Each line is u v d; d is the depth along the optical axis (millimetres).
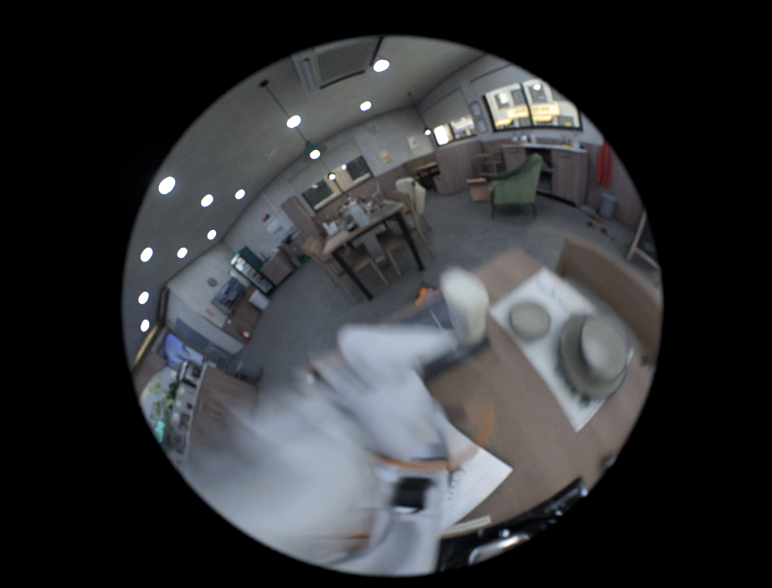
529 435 133
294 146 1981
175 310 1594
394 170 3710
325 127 1923
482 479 118
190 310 1840
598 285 181
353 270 1495
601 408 75
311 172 3112
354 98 1254
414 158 3431
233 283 3375
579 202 946
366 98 1379
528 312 243
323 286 2547
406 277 1662
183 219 875
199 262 2242
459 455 158
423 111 2263
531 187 1043
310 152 896
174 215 625
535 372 185
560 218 1093
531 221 1301
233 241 3408
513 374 205
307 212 3870
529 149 1126
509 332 250
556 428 113
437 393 250
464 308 182
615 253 505
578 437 79
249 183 2016
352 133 2654
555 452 90
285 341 2071
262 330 2956
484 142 1901
